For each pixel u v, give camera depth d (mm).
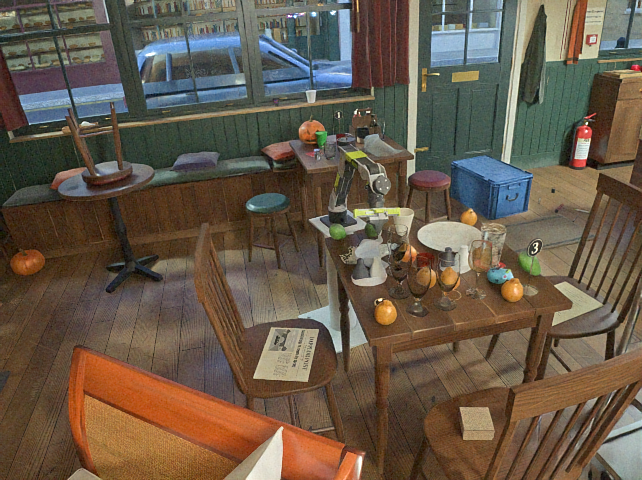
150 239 3696
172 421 1190
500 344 2394
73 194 2715
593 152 4520
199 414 1154
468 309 1496
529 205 3879
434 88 4079
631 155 4439
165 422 1200
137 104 3705
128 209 3556
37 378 2375
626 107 4189
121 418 1282
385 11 3526
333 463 1000
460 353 2357
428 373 2249
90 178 2776
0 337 2707
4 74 3247
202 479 1171
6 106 3258
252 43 3681
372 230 1917
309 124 3215
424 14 3773
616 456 1548
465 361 2303
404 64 3748
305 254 3379
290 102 3957
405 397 2124
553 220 3587
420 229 1972
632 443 1587
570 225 3491
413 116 4138
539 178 4406
